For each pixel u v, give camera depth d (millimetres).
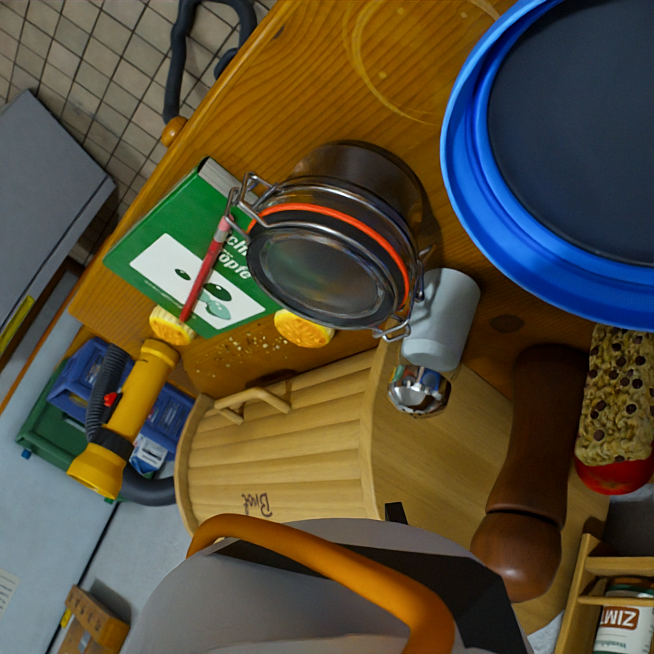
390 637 58
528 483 315
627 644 356
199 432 647
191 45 1345
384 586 59
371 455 352
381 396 368
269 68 264
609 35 184
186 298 449
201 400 672
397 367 309
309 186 255
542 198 263
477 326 374
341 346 463
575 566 419
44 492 1786
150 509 1610
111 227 2224
